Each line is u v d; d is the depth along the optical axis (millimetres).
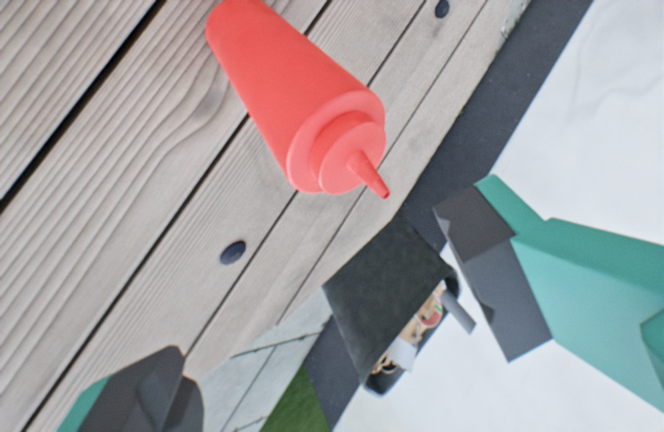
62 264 243
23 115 201
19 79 195
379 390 966
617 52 1462
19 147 205
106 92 224
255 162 322
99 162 236
